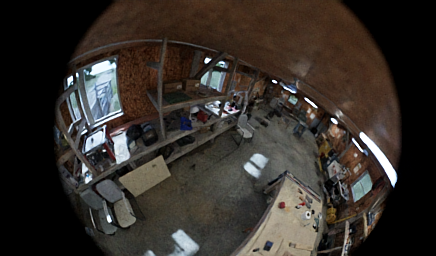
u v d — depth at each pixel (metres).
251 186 2.321
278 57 0.683
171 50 1.407
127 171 1.151
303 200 1.228
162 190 1.612
